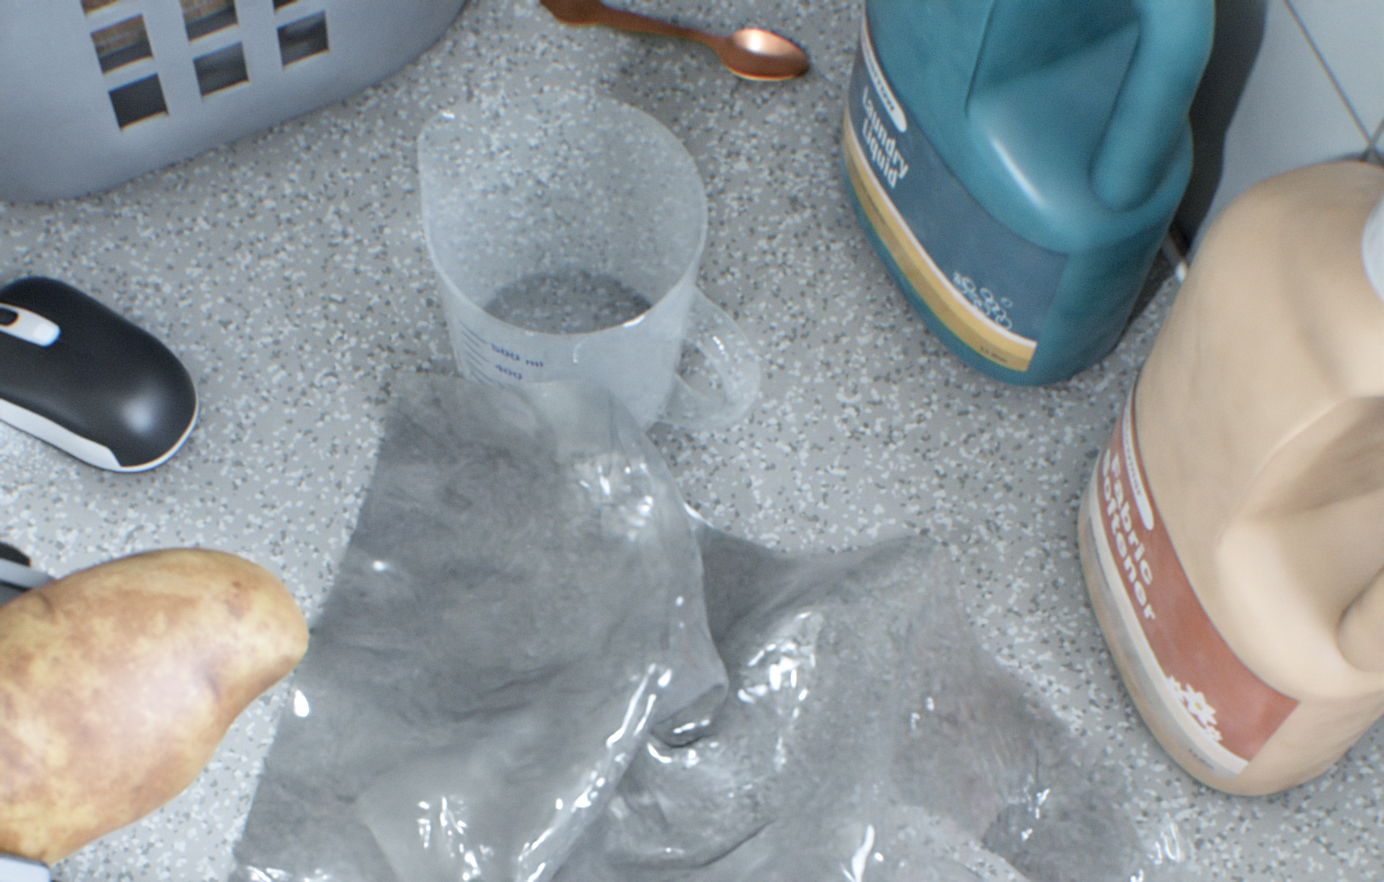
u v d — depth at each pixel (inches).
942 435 33.96
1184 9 26.43
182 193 35.05
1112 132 28.70
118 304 34.48
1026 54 28.98
